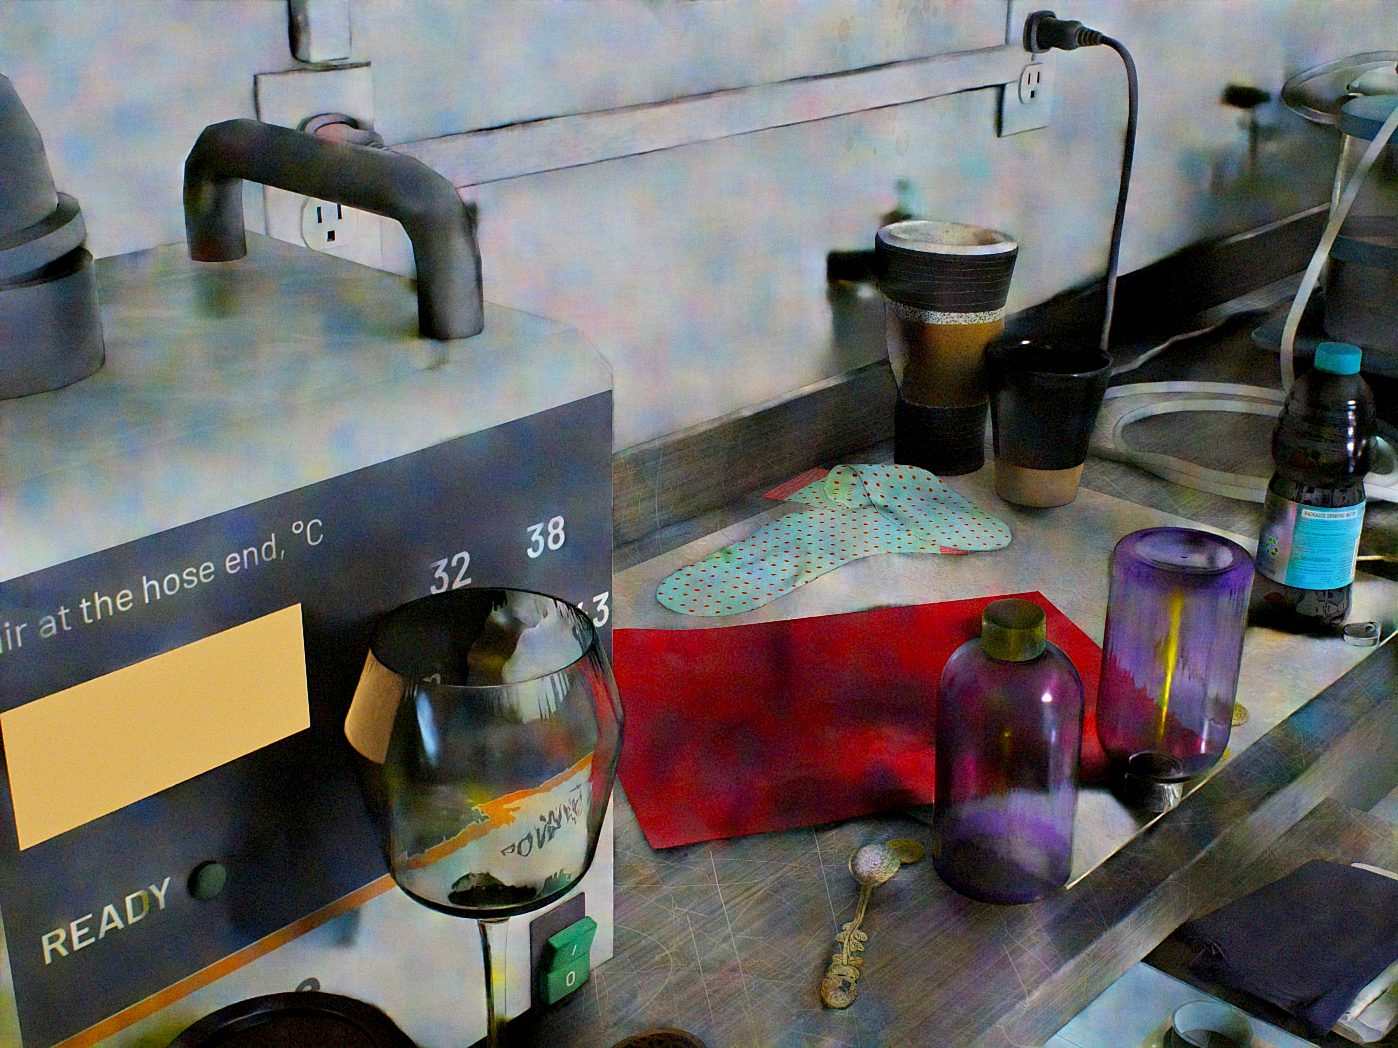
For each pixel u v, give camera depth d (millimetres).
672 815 845
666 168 1102
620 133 1040
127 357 574
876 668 983
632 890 789
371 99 919
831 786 869
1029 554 1133
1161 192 1583
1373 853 1931
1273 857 1920
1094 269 1532
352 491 536
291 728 543
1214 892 849
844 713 936
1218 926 1759
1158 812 852
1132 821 845
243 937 553
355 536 542
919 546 1135
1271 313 1665
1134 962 797
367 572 550
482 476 575
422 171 594
